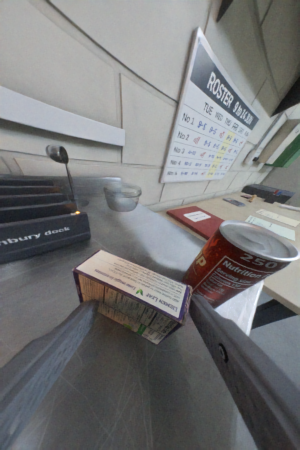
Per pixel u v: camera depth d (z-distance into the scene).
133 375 0.107
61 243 0.184
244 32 0.410
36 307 0.129
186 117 0.415
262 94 0.619
